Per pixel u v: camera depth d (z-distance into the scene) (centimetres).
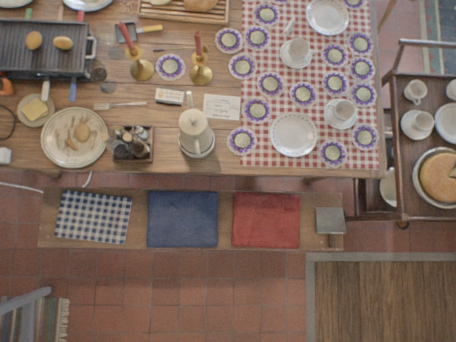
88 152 120.4
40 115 119.9
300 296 191.9
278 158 126.3
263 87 130.1
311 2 135.8
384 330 192.4
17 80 123.4
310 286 193.2
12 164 118.5
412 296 196.8
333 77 132.9
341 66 133.9
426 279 199.1
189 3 124.2
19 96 122.6
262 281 191.6
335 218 154.5
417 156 138.4
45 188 147.1
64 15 128.9
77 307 181.8
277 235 148.6
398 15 226.6
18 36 115.9
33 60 115.1
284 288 191.9
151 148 119.3
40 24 117.1
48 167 119.3
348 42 135.9
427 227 204.3
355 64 134.6
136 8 131.7
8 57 114.6
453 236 204.6
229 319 186.9
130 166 121.6
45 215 145.2
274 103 129.6
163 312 184.8
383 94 216.2
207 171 123.5
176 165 123.0
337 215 154.8
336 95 131.7
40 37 113.2
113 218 146.6
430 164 132.0
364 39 137.2
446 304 197.6
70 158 119.3
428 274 199.6
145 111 125.3
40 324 178.5
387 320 193.5
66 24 118.1
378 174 128.4
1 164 118.2
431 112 142.1
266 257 193.9
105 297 183.8
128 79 126.8
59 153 119.3
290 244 147.9
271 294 190.8
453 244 203.8
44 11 128.6
